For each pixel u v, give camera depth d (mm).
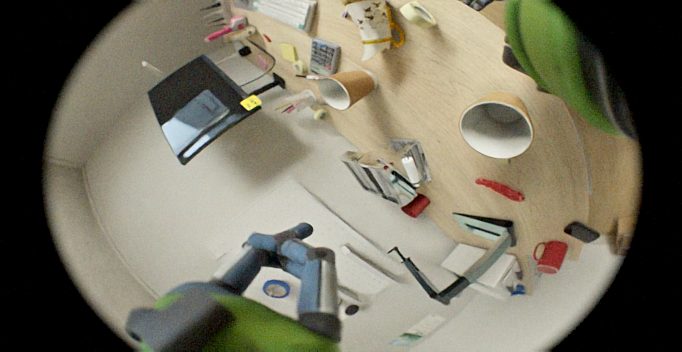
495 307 572
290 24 270
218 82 409
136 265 367
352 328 586
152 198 492
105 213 351
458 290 311
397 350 585
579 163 105
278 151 677
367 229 706
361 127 566
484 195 367
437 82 242
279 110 706
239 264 79
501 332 320
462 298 771
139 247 409
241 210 603
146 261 404
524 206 266
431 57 203
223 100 408
